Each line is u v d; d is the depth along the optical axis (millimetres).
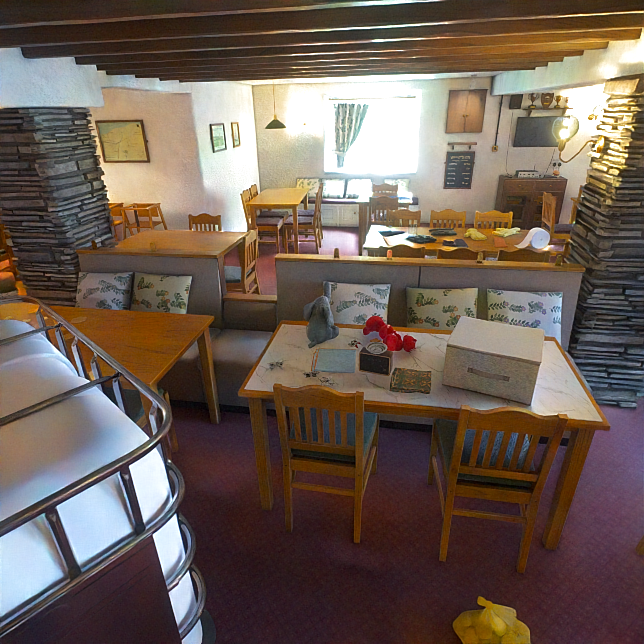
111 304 3048
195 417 2912
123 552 967
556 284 2639
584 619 1721
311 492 2320
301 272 2908
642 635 1665
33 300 1700
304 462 1954
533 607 1766
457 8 1702
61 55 2474
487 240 3897
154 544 1022
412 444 2634
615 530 2076
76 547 917
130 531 1005
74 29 1981
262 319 3062
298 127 7334
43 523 872
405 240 3954
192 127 5395
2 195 3064
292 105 7207
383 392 1849
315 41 2217
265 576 1908
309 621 1737
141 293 3020
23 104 2534
